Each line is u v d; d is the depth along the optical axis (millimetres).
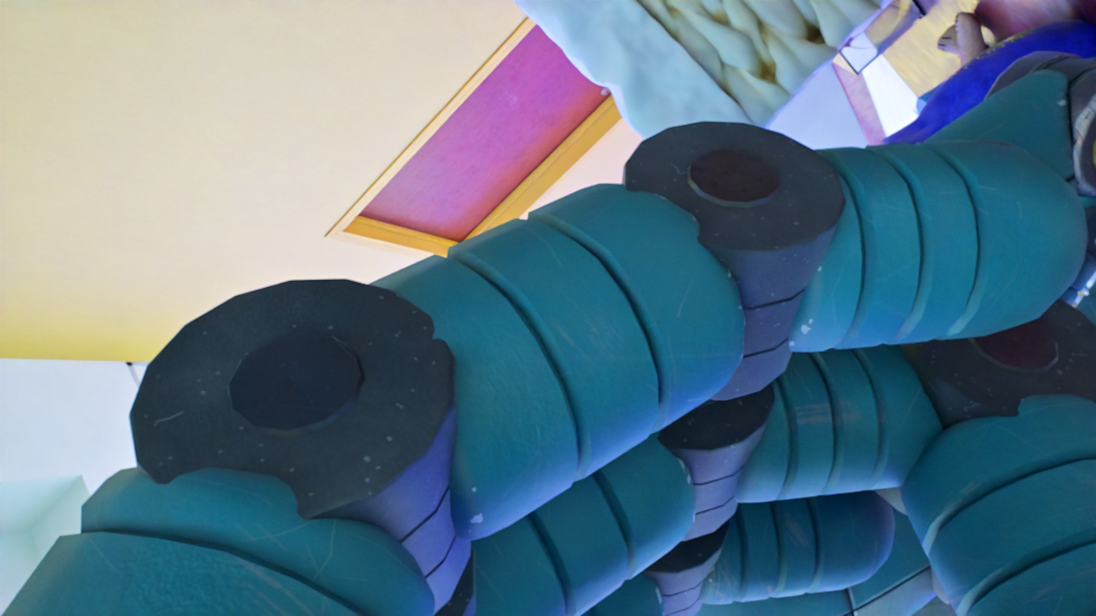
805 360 126
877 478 126
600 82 317
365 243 3519
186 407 70
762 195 92
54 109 2191
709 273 87
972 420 119
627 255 85
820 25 303
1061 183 99
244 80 2463
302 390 71
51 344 2949
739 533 148
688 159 98
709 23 305
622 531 112
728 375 94
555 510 107
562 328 79
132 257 2815
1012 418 115
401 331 76
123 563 60
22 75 2064
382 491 65
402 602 66
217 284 3200
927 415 123
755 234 88
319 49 2526
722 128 103
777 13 302
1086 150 215
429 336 76
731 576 148
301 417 69
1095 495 105
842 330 99
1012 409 116
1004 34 611
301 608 59
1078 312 129
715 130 102
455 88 3034
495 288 81
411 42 2718
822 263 94
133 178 2534
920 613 225
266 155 2773
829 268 94
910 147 103
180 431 68
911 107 4539
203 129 2529
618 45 307
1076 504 105
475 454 75
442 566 81
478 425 75
